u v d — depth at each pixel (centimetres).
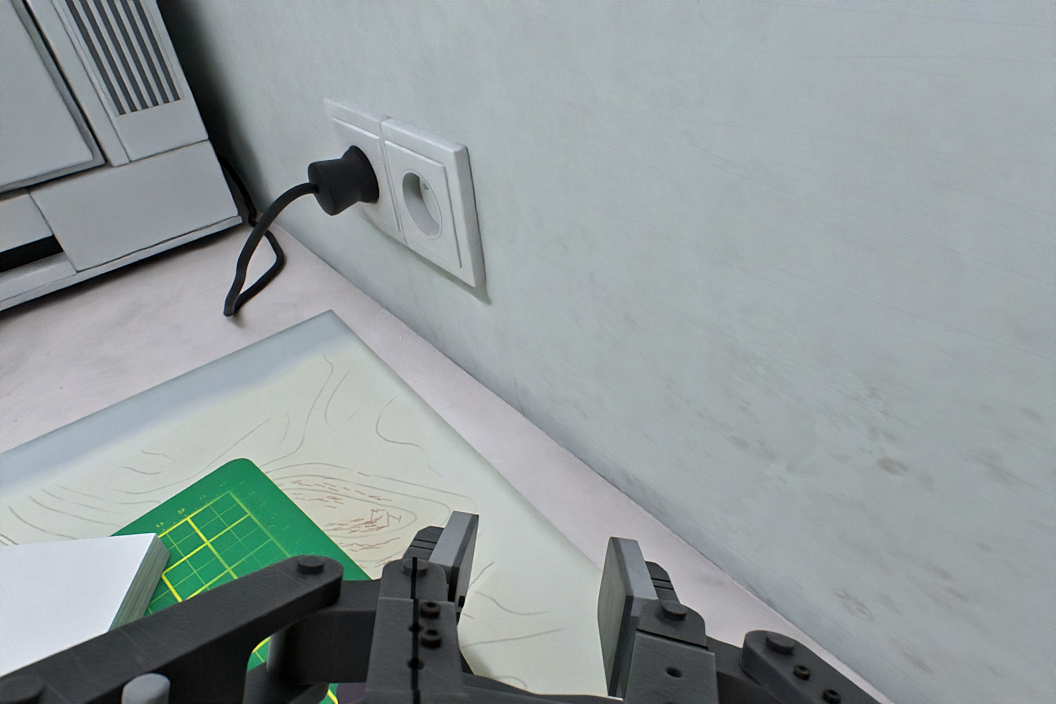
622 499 34.9
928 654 24.7
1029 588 20.1
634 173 25.1
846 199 18.9
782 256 21.5
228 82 60.0
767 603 31.4
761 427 26.1
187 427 42.5
